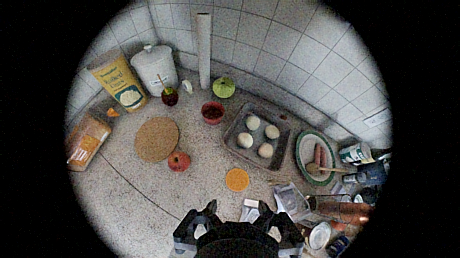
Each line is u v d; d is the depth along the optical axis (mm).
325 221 298
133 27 296
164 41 442
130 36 310
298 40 250
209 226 110
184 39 404
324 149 412
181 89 478
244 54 377
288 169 379
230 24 293
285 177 365
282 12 205
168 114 413
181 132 388
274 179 358
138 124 376
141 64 285
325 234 193
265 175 361
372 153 315
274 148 408
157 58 302
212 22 305
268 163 379
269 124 452
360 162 371
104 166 285
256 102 499
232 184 330
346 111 337
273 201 324
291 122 479
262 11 224
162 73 353
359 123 333
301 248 65
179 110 427
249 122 398
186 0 249
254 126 398
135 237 216
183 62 518
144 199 273
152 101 431
